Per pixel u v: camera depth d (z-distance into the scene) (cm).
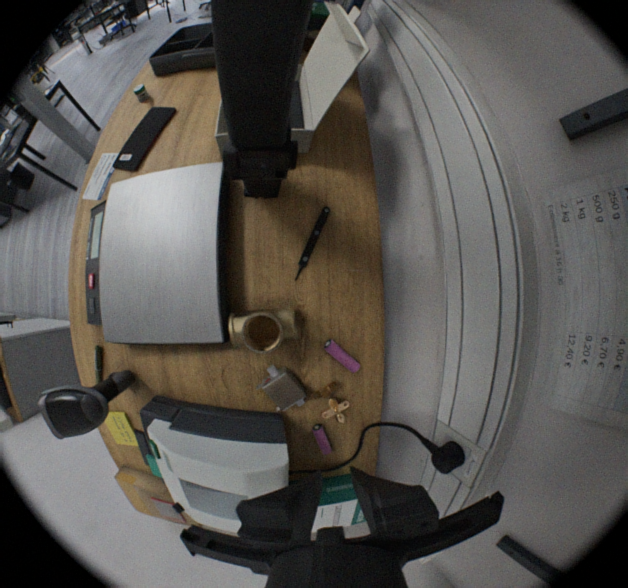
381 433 43.5
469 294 17.9
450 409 18.9
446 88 15.0
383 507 5.7
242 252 28.3
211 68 25.4
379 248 34.1
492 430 12.7
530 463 9.4
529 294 12.5
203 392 25.8
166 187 21.0
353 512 23.9
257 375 28.3
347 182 32.9
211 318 22.7
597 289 7.1
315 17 30.0
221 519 12.9
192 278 22.2
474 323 17.2
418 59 16.9
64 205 66.2
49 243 61.2
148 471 20.1
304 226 30.8
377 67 34.8
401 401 36.8
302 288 30.5
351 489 26.8
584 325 8.1
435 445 18.4
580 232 8.3
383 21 19.4
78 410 8.4
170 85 22.9
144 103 21.4
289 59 7.0
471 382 16.7
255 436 20.8
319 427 29.2
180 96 24.0
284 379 26.5
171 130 24.3
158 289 20.8
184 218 21.9
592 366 6.7
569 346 9.4
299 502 7.3
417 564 12.9
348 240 32.6
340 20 11.2
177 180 21.4
